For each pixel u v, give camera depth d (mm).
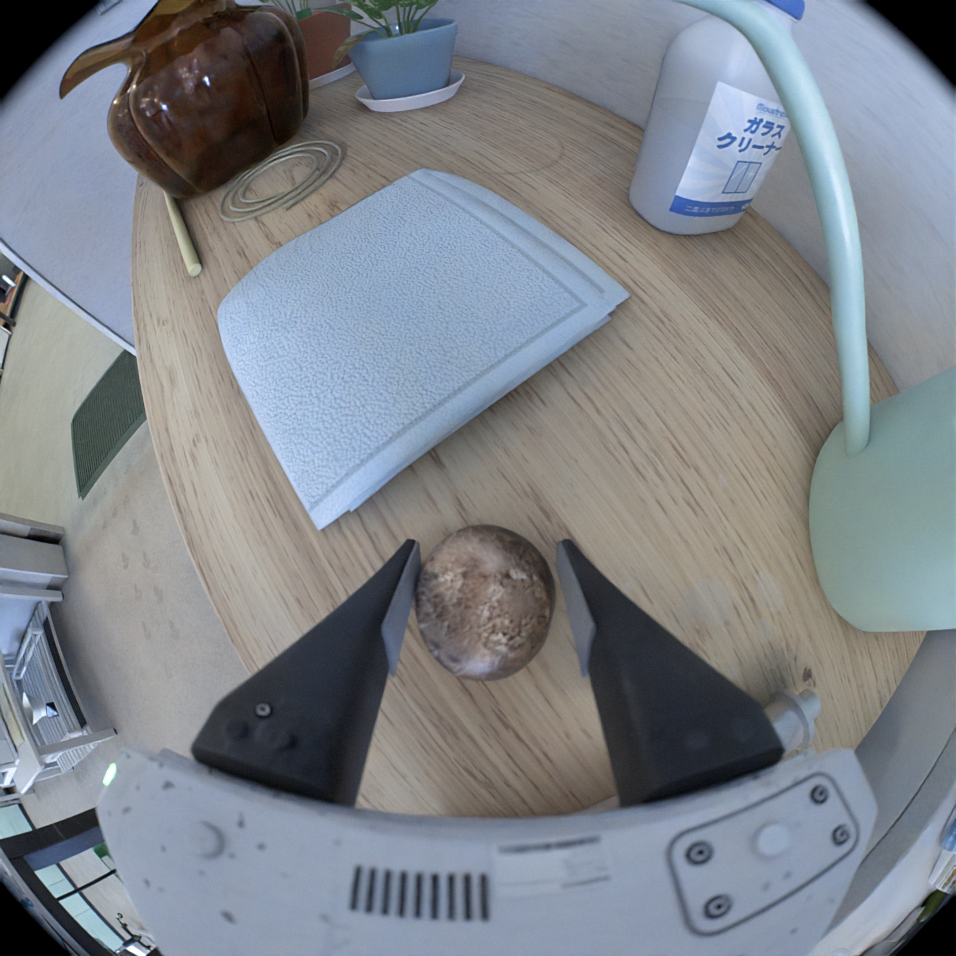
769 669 131
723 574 141
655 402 155
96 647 829
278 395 148
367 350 147
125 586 869
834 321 82
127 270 459
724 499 146
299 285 154
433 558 118
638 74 157
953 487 56
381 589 99
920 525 73
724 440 151
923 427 73
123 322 542
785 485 146
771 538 142
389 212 169
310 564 148
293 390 146
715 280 168
